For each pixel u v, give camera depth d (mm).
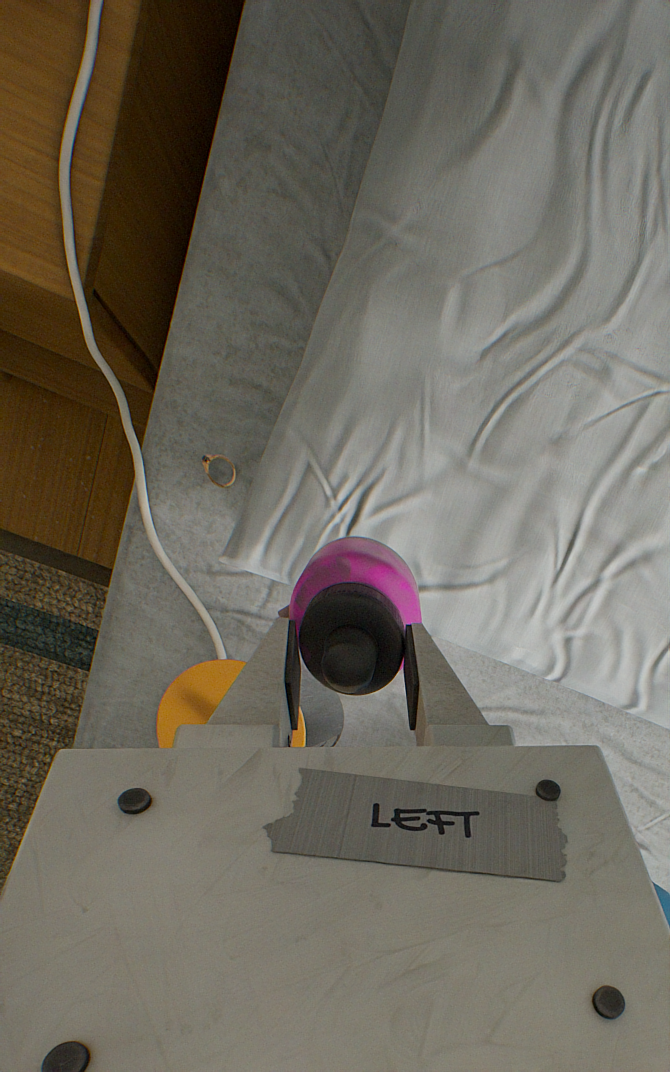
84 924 102
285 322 393
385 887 115
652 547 333
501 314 303
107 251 422
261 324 391
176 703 272
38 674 919
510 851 125
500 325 305
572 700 473
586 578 342
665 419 312
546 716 473
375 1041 97
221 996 98
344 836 121
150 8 383
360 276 315
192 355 393
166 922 104
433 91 299
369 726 457
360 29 364
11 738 934
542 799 135
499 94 291
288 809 123
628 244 296
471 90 294
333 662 171
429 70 300
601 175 292
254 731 147
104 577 903
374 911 112
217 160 377
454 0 293
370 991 102
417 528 337
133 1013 94
